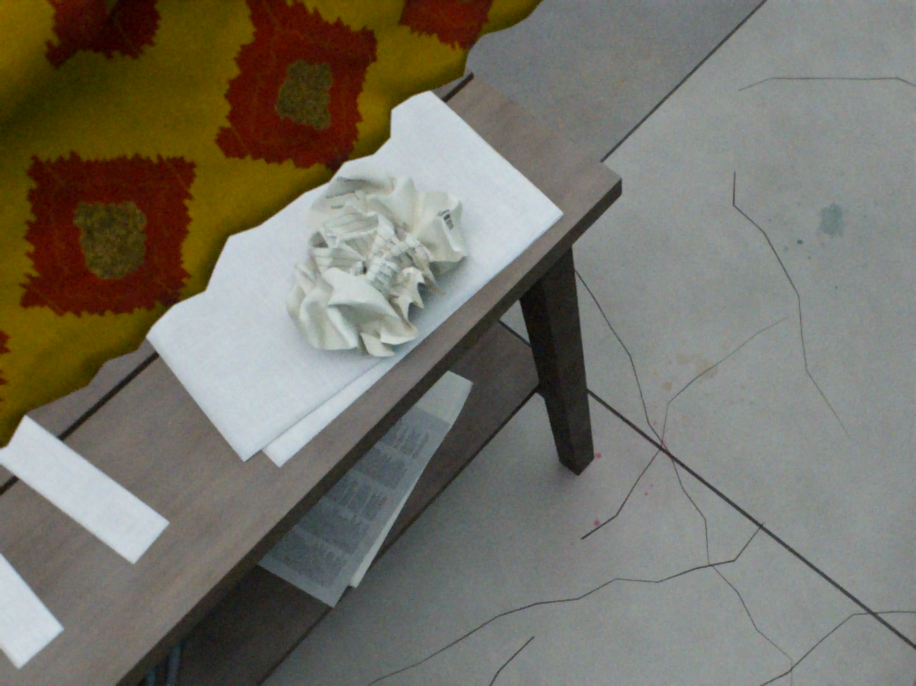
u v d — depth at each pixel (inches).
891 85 63.60
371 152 14.03
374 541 38.28
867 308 57.02
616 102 62.62
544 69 63.57
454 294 24.09
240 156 12.17
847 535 51.58
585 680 48.38
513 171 25.31
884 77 63.85
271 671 36.73
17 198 9.70
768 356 55.66
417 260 23.89
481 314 23.97
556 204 25.28
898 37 65.22
